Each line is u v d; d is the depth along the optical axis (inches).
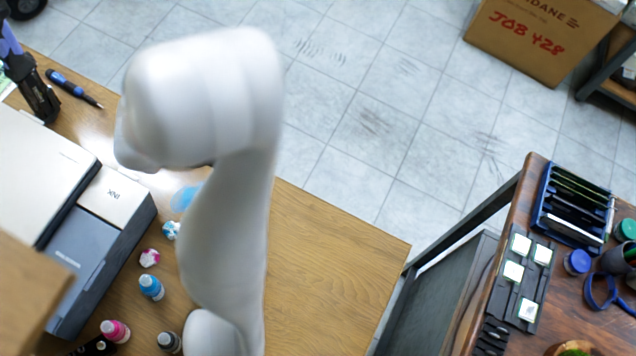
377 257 41.56
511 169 82.77
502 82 90.36
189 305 37.65
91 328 35.75
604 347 33.75
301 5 90.58
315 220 42.10
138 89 12.56
